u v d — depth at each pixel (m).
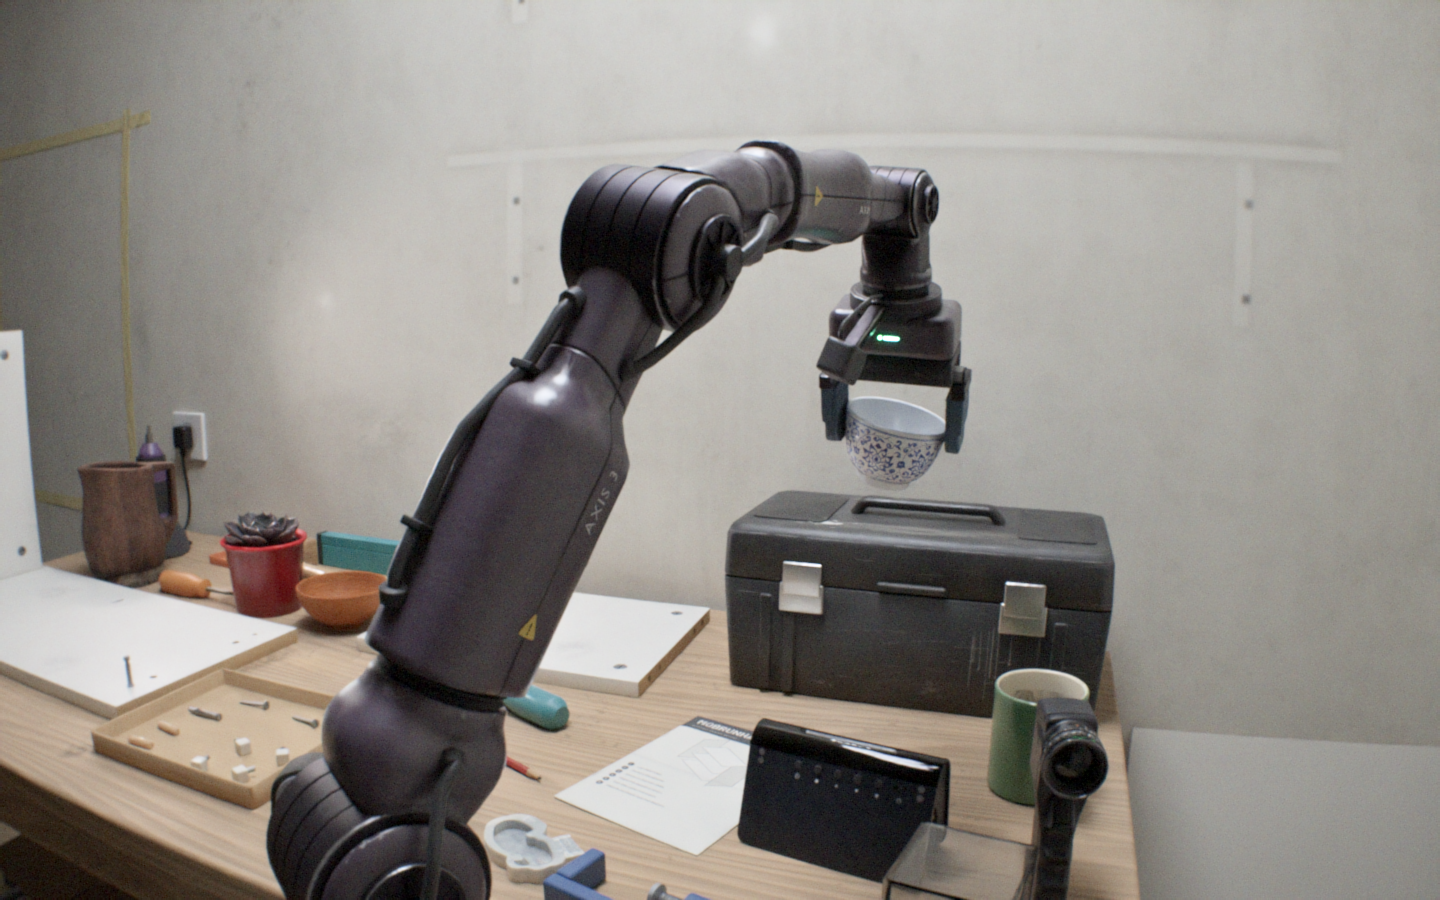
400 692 0.362
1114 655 1.147
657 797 0.781
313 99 1.412
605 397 0.411
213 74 1.478
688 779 0.814
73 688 0.866
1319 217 0.994
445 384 1.400
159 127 1.537
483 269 1.352
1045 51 1.069
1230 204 1.027
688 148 1.229
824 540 0.969
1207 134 1.023
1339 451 1.024
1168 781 1.128
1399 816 1.026
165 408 1.616
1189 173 1.037
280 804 0.376
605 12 1.237
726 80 1.200
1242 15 0.986
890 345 0.709
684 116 1.225
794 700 0.993
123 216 1.594
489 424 0.388
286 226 1.462
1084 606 0.891
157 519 1.295
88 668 0.921
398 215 1.387
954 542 0.934
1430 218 0.948
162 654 0.982
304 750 0.821
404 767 0.352
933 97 1.121
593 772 0.826
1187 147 1.033
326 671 1.019
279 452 1.531
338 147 1.408
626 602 1.251
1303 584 1.058
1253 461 1.060
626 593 1.352
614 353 0.411
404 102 1.358
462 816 0.371
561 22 1.260
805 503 1.089
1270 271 1.023
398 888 0.343
